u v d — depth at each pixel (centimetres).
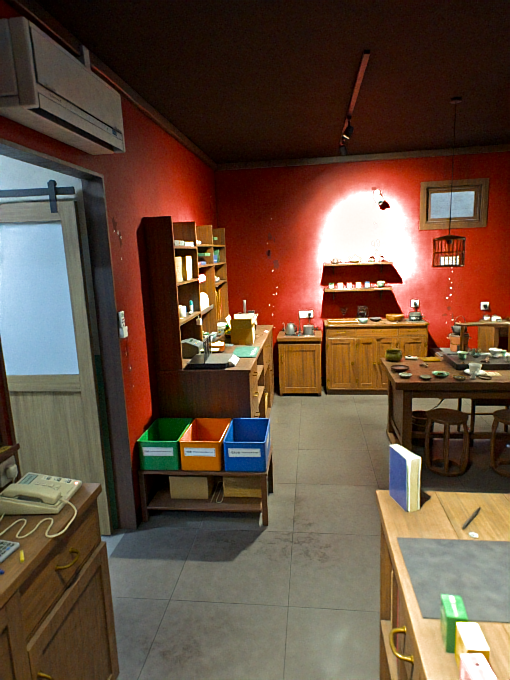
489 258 531.0
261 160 533.0
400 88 309.2
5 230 259.1
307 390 542.2
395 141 465.2
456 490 326.4
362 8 204.2
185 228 375.5
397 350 409.8
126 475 287.8
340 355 535.2
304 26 218.0
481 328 412.4
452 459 366.5
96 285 266.0
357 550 266.1
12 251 261.0
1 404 166.5
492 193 517.4
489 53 259.5
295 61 257.5
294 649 202.7
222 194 552.4
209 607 228.1
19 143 183.0
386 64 267.6
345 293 557.9
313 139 441.3
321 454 390.5
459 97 333.0
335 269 553.8
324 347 573.9
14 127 180.2
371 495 323.7
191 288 384.7
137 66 256.2
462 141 479.8
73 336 266.7
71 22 206.8
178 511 313.1
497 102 351.2
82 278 257.8
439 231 531.6
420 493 155.0
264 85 292.5
